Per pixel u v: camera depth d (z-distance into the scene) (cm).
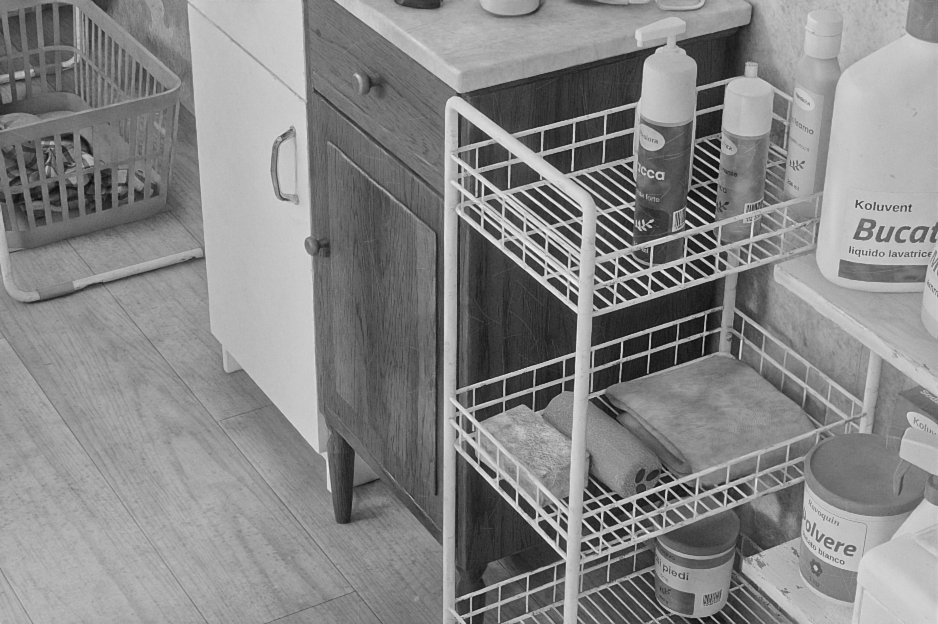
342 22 224.7
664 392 219.4
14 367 307.1
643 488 207.0
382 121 222.3
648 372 229.1
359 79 218.3
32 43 414.6
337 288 246.6
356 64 224.4
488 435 207.4
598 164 216.5
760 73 218.4
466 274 214.6
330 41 229.1
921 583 131.1
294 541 270.1
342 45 226.4
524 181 212.1
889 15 197.0
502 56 201.9
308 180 251.8
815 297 181.2
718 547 231.1
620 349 232.2
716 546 231.0
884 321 176.8
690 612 236.7
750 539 240.7
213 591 260.8
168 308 322.8
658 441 214.4
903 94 170.6
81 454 287.3
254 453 287.9
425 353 228.2
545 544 270.1
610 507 197.0
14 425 293.5
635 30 208.1
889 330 175.5
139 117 358.3
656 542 235.9
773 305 228.2
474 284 215.3
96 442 289.9
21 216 348.7
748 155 189.5
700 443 210.6
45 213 336.9
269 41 250.9
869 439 199.9
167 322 319.0
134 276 331.6
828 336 220.2
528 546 240.1
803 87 193.6
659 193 186.6
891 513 190.5
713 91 220.4
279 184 253.9
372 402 246.3
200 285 329.2
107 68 368.1
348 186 235.1
